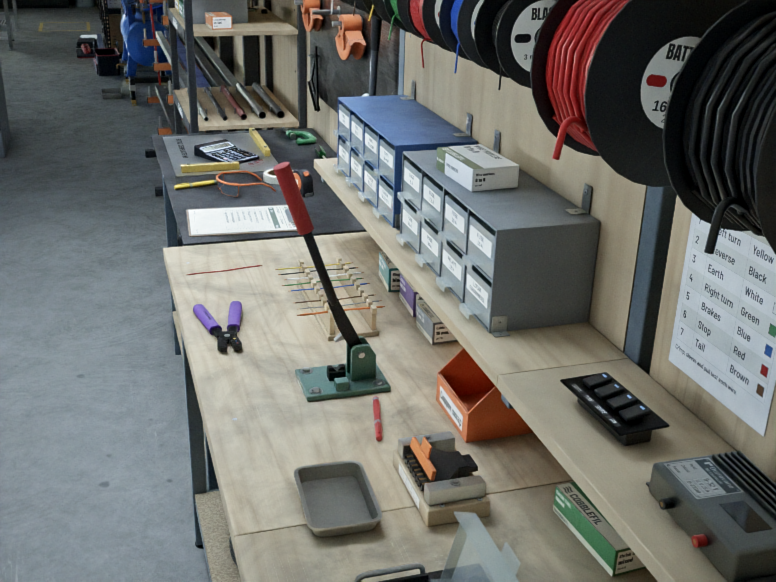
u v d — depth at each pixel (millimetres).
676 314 1313
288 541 1350
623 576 1298
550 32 1085
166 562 2683
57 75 9161
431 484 1391
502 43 1291
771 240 767
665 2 967
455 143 1929
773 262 1111
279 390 1749
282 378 1792
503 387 1367
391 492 1464
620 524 1075
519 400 1318
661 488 1091
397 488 1475
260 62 4711
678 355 1318
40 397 3512
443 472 1427
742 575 974
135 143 6894
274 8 4230
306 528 1378
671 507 1067
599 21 1012
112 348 3891
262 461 1534
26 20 12555
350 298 2114
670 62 996
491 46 1372
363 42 2784
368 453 1563
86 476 3057
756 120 762
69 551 2716
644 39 977
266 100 4039
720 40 833
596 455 1193
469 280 1571
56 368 3721
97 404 3475
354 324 1990
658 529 1058
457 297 1633
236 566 2385
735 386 1202
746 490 1058
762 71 767
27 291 4401
